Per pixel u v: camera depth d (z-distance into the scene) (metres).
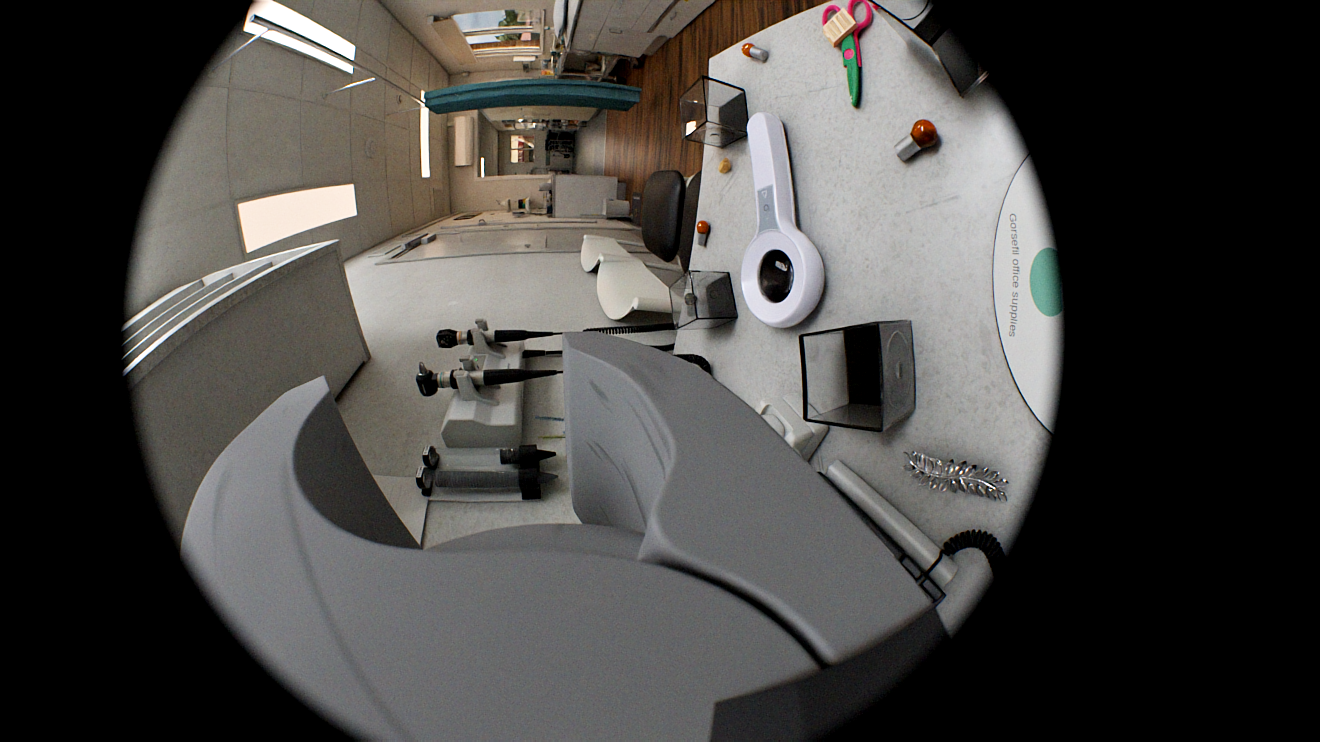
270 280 0.280
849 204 0.194
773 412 0.261
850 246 0.203
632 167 2.947
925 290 0.129
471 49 2.288
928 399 0.126
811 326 0.265
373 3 0.920
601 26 1.450
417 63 2.052
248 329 0.244
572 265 1.432
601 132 4.345
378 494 0.057
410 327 0.802
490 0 1.441
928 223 0.117
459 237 2.188
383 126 1.828
